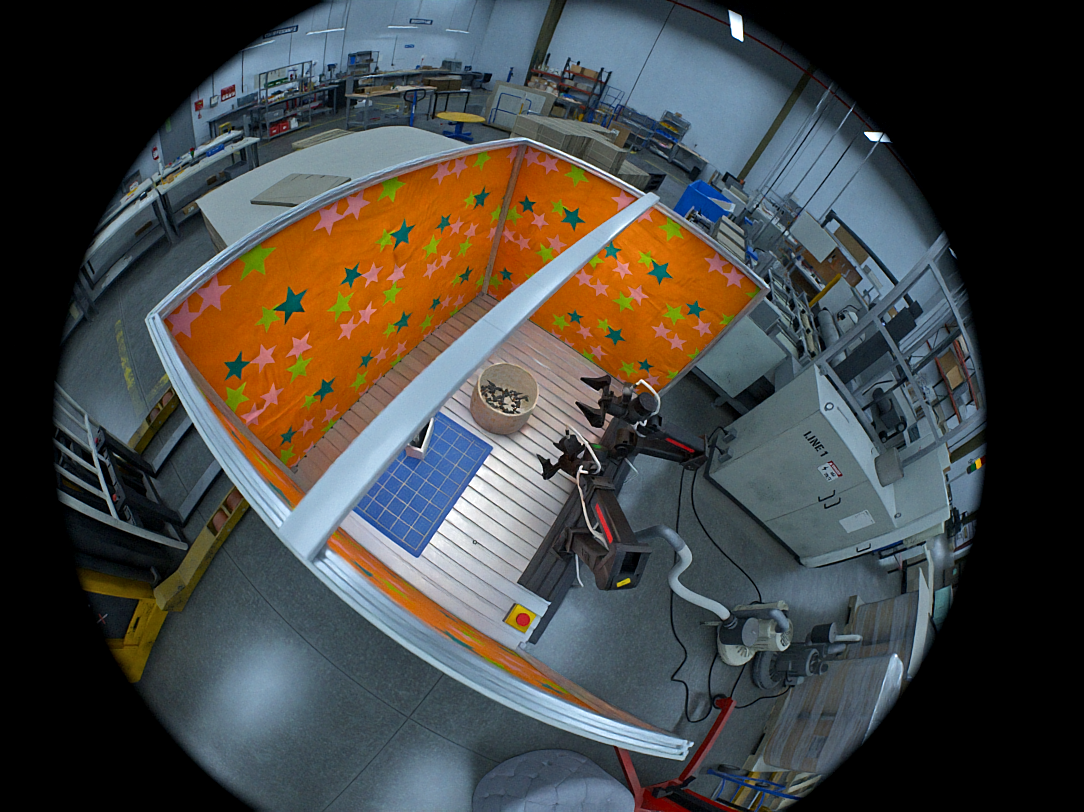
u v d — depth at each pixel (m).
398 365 1.191
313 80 3.940
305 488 0.909
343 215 0.532
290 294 0.548
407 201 0.664
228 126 3.205
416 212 0.723
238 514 1.356
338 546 0.454
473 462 1.097
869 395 1.585
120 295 1.564
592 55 6.298
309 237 0.495
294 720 0.985
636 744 0.206
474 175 0.795
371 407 1.091
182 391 0.241
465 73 7.794
